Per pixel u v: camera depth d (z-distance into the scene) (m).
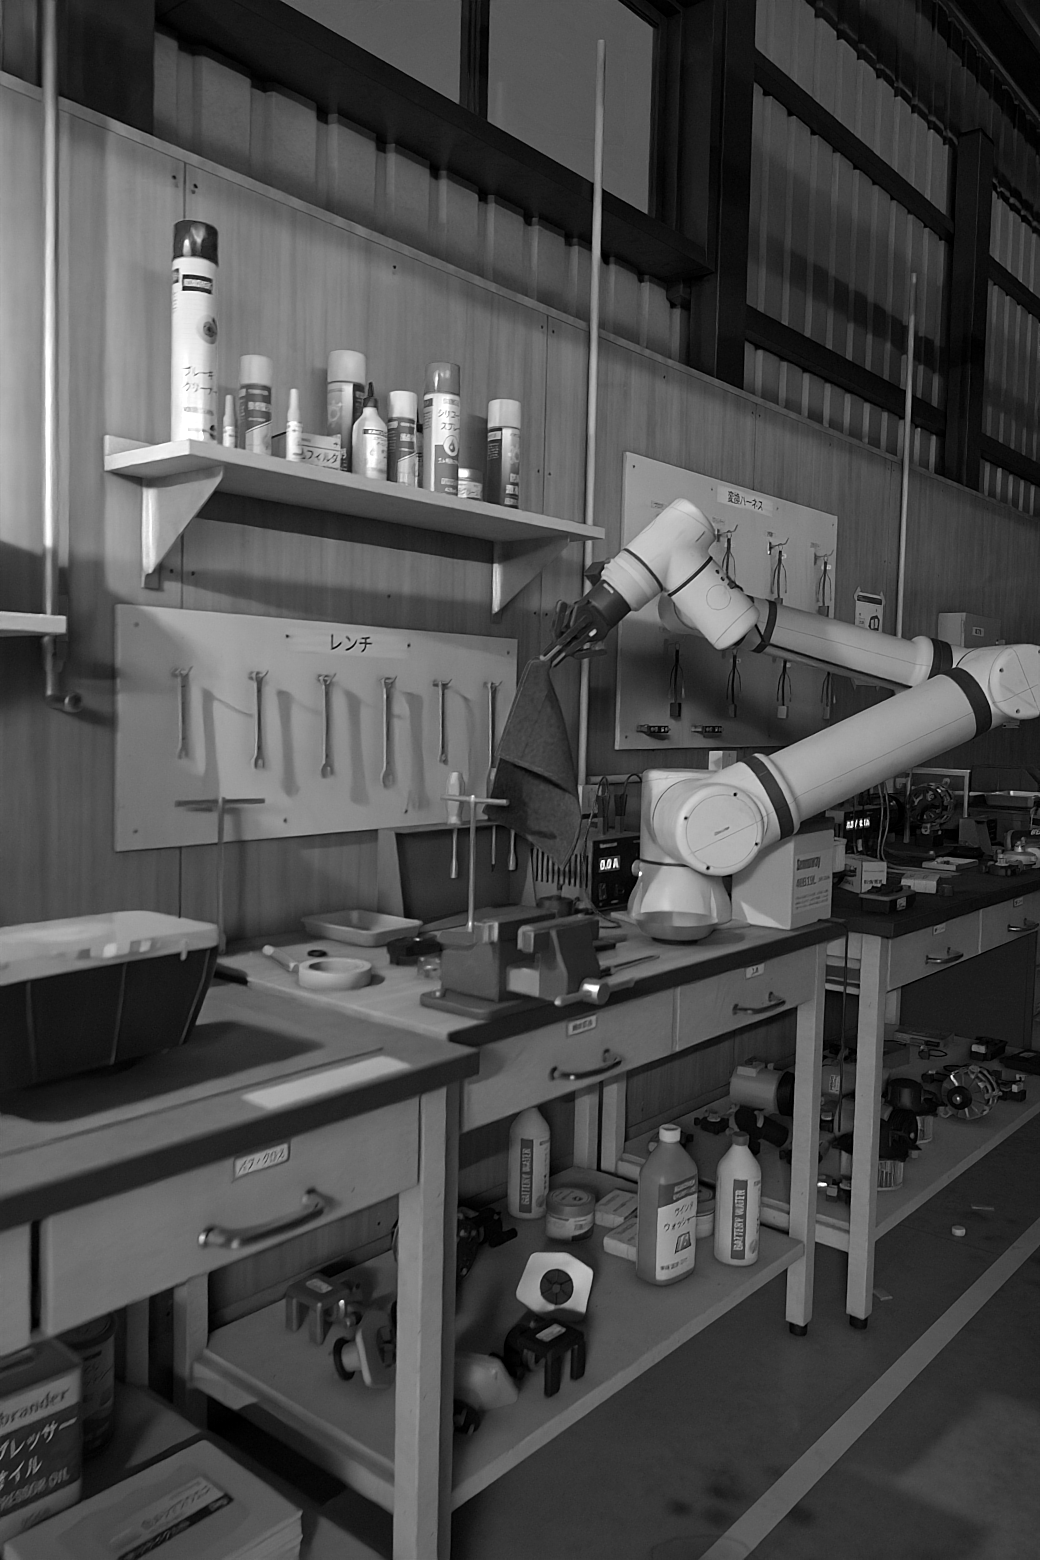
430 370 2.084
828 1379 2.257
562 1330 1.886
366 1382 1.793
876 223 4.115
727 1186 2.274
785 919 2.247
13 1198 0.980
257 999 1.633
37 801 1.749
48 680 1.712
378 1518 1.843
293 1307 2.000
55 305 1.685
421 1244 1.410
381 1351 1.840
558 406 2.615
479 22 2.491
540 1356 1.836
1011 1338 2.421
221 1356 1.924
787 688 3.471
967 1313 2.517
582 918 1.596
